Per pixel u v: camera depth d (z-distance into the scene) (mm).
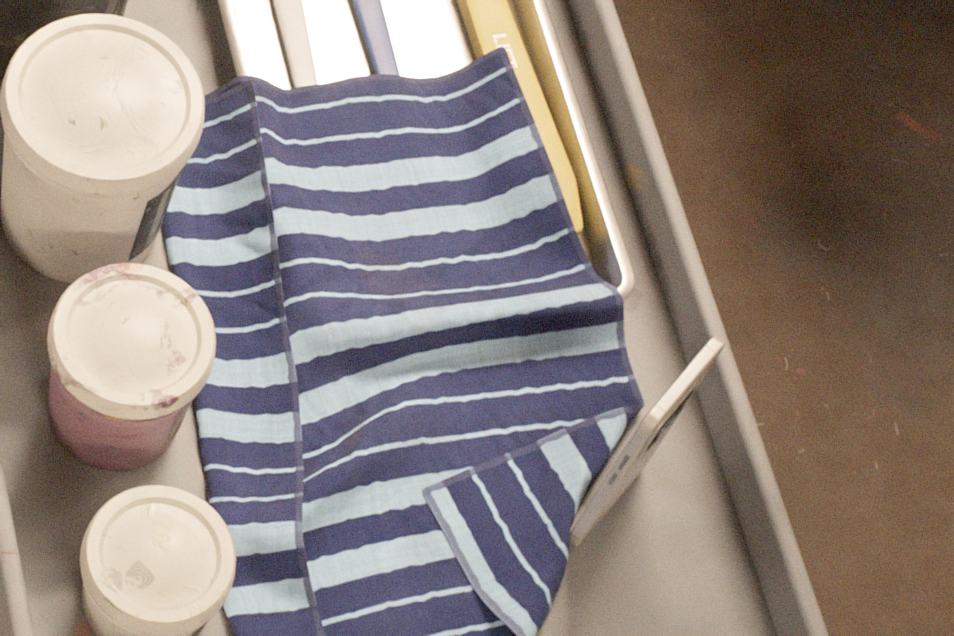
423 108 1728
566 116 1719
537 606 1556
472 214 1692
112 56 1562
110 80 1554
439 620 1555
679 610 1580
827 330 2635
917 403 2607
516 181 1692
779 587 1566
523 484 1605
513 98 1717
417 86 1737
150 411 1496
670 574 1591
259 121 1679
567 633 1563
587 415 1636
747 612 1585
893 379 2617
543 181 1688
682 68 2772
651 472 1623
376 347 1620
